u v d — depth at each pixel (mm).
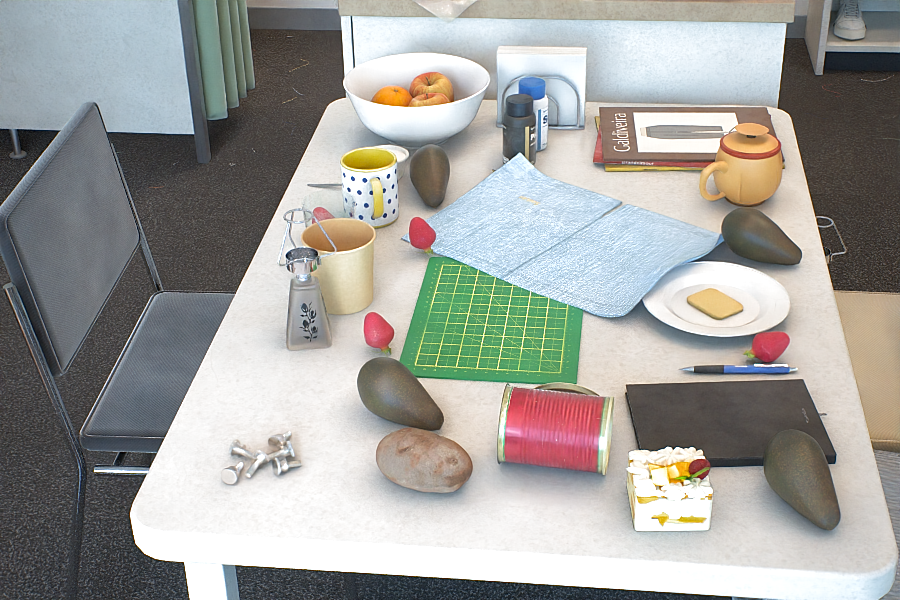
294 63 4676
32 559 2528
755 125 2037
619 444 1555
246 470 1529
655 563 1386
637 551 1399
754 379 1661
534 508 1461
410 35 2470
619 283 1855
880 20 4610
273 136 4153
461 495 1483
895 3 4671
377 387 1567
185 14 3770
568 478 1504
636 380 1665
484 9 2420
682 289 1835
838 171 3855
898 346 2240
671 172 2162
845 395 1628
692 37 2412
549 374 1675
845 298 2371
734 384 1630
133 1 3770
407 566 1424
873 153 3951
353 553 1423
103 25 3815
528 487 1492
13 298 1942
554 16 2411
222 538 1435
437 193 2055
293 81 4534
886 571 1373
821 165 3891
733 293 1823
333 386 1668
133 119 3951
